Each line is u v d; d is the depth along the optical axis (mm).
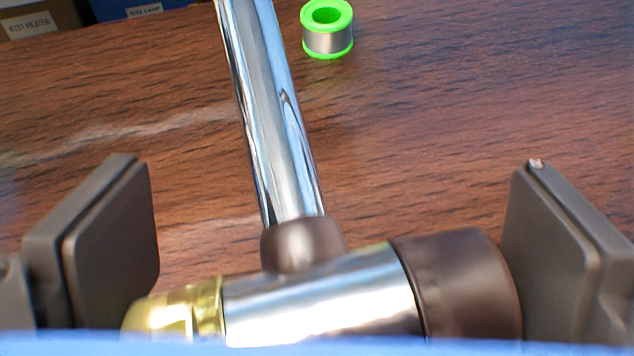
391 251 110
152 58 544
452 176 428
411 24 551
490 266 105
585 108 463
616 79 482
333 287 104
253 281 109
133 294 111
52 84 530
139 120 490
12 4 775
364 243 395
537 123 456
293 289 105
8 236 420
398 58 520
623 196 406
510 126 456
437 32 540
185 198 432
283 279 108
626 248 81
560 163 429
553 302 94
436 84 494
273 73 131
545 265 97
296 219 115
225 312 103
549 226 96
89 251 90
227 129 476
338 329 100
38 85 530
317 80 508
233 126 478
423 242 111
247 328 100
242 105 131
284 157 122
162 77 525
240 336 100
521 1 562
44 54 560
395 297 102
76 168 459
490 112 468
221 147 463
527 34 529
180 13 589
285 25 564
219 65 531
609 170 421
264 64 132
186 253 400
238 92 133
